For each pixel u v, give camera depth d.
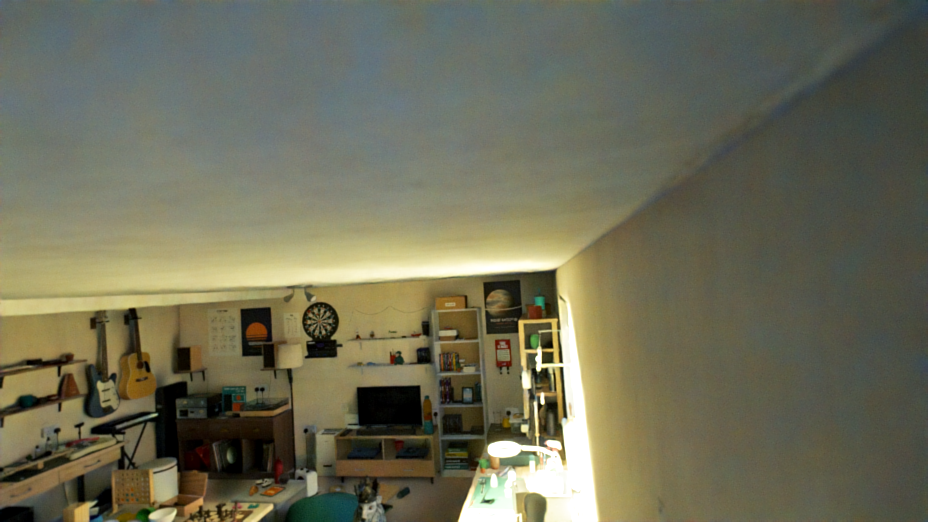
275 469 4.305
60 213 0.369
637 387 0.615
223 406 5.645
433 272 2.550
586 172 0.342
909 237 0.145
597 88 0.190
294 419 5.730
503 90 0.186
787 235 0.216
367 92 0.180
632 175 0.362
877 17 0.146
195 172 0.276
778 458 0.241
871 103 0.157
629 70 0.175
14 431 4.111
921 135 0.138
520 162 0.301
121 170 0.263
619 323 0.726
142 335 5.484
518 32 0.143
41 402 4.211
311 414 5.694
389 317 5.568
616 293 0.735
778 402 0.236
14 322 4.172
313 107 0.191
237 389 5.629
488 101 0.196
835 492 0.193
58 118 0.186
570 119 0.225
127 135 0.209
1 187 0.282
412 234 0.669
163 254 0.727
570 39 0.150
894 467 0.159
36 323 4.351
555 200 0.455
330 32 0.137
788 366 0.224
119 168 0.259
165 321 5.830
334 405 5.647
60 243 0.536
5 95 0.163
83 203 0.339
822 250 0.190
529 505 0.650
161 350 5.739
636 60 0.167
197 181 0.297
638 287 0.562
